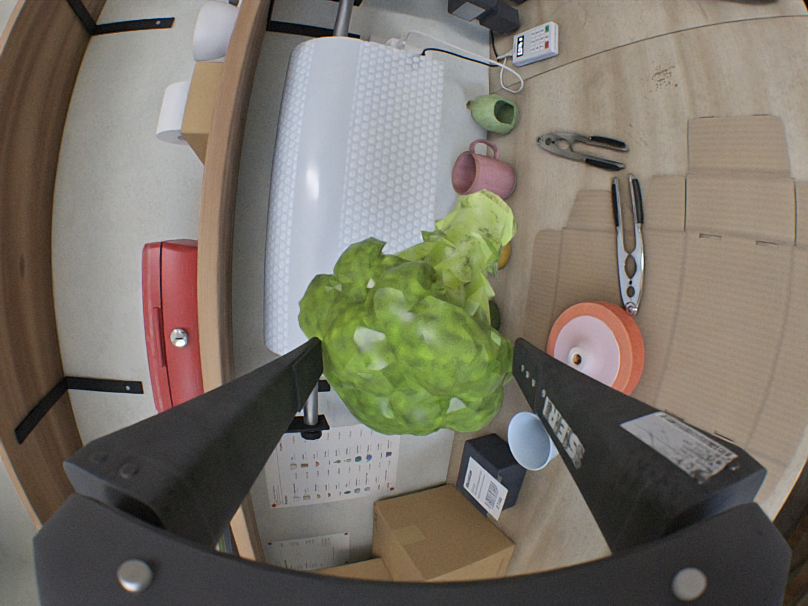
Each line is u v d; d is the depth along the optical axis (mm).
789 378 178
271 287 403
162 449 62
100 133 384
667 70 296
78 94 342
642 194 371
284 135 375
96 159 391
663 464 53
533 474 535
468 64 637
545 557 466
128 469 51
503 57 598
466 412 164
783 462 159
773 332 204
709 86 246
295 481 636
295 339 396
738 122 221
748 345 234
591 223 453
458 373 138
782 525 386
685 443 58
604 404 86
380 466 714
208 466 66
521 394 585
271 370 120
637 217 372
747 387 228
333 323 159
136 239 451
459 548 542
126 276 452
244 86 336
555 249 520
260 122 504
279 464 616
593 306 411
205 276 297
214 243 296
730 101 225
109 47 345
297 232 378
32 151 267
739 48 185
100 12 304
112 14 323
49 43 207
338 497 685
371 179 402
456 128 652
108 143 396
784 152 173
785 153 172
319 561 698
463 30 617
